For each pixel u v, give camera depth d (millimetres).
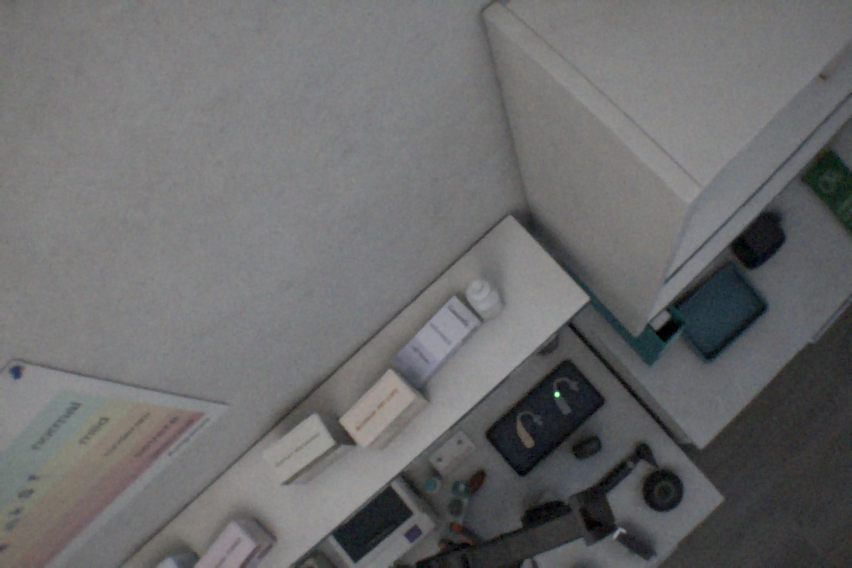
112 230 513
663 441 1600
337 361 1064
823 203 1444
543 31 611
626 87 586
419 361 1028
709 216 870
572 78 597
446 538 1644
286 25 483
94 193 471
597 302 1416
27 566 827
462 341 1038
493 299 965
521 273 1061
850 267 1409
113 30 384
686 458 1581
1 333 499
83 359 604
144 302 610
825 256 1425
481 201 981
